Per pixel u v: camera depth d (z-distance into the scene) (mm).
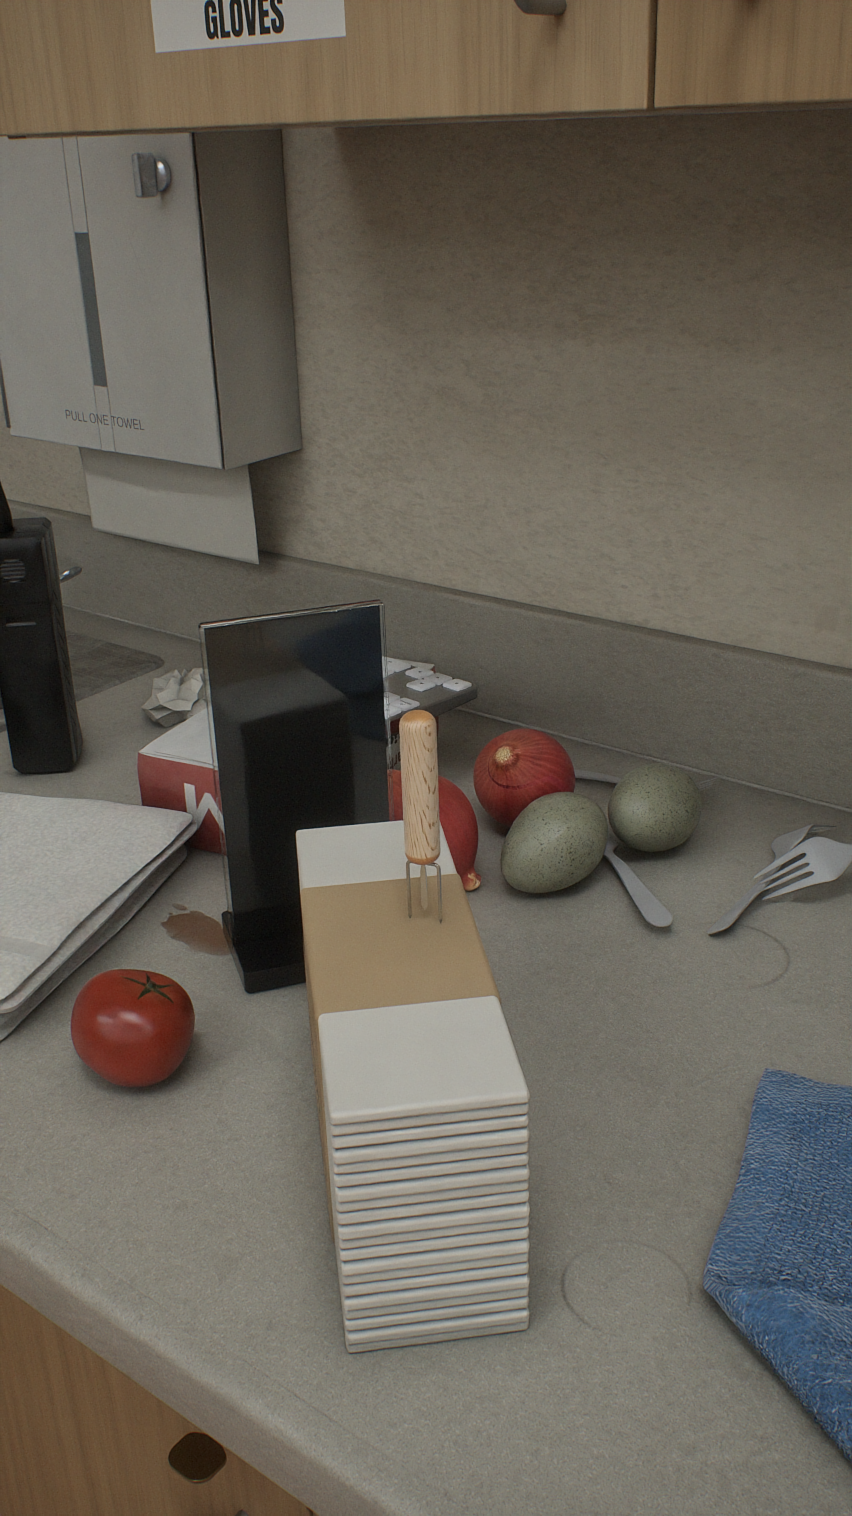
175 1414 678
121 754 1124
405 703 987
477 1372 557
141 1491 736
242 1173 668
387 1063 541
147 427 1184
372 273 1109
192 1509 704
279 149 1118
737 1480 509
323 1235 629
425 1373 557
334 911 647
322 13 666
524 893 900
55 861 889
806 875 909
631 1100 707
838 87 535
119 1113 712
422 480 1151
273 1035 769
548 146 977
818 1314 550
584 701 1102
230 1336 578
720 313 942
